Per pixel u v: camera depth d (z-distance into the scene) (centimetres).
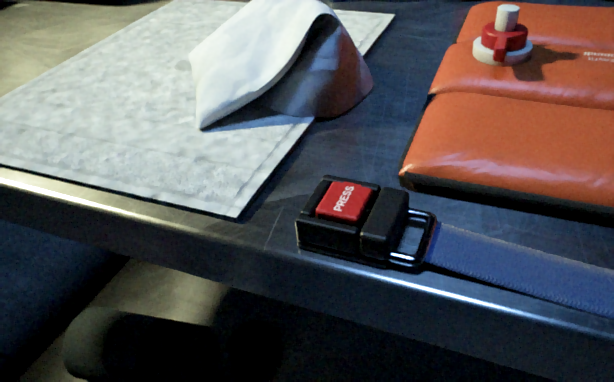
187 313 100.8
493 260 25.3
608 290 23.7
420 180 29.7
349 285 26.3
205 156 33.8
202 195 30.6
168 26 53.4
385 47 47.2
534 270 24.8
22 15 60.8
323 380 87.7
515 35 36.2
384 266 25.5
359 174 32.1
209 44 40.3
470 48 39.8
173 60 46.5
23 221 35.6
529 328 23.2
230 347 89.8
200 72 38.8
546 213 28.3
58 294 134.4
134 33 52.6
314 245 26.7
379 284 25.4
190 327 84.1
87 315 86.7
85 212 31.9
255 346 89.0
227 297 103.4
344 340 93.7
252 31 38.6
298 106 36.8
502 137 30.2
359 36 48.3
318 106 36.7
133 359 80.9
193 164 33.2
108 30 55.1
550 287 24.0
